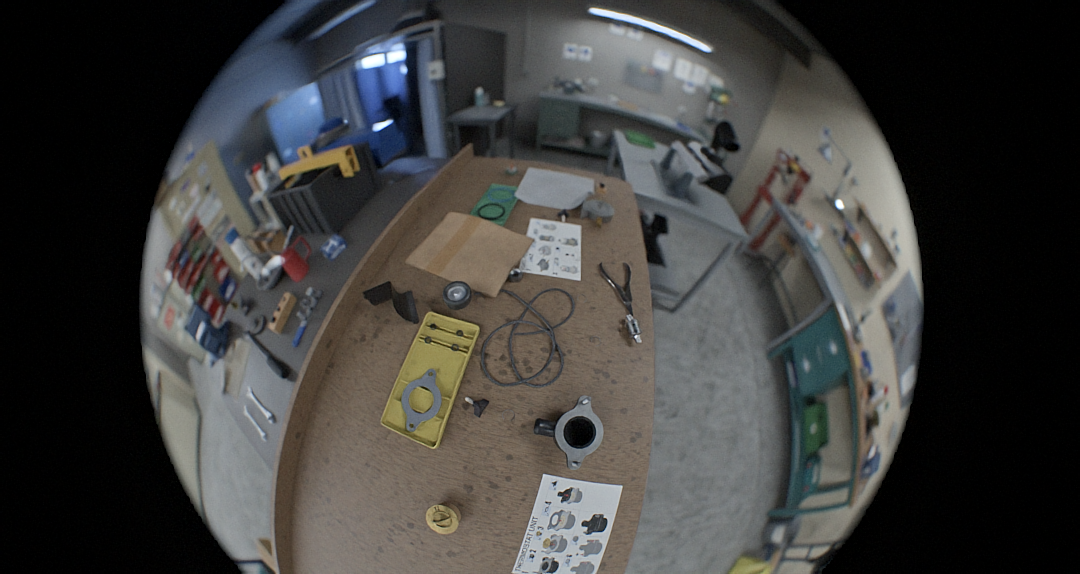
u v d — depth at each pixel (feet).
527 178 2.664
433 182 2.263
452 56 3.990
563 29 5.396
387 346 1.456
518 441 1.221
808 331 3.241
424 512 0.931
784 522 1.552
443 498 0.998
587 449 1.082
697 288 4.373
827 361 2.403
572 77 7.502
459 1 4.028
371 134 2.204
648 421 1.299
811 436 2.527
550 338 1.578
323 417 1.118
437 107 4.965
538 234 2.107
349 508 0.829
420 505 0.952
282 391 1.127
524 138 10.721
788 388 4.179
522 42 6.229
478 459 1.147
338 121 2.091
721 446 3.570
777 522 1.780
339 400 1.206
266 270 1.634
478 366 1.445
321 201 1.635
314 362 1.177
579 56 6.493
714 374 4.497
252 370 1.126
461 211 2.248
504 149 9.706
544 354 1.516
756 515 2.373
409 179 2.637
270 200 1.542
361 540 0.718
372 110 6.937
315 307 1.557
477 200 2.362
